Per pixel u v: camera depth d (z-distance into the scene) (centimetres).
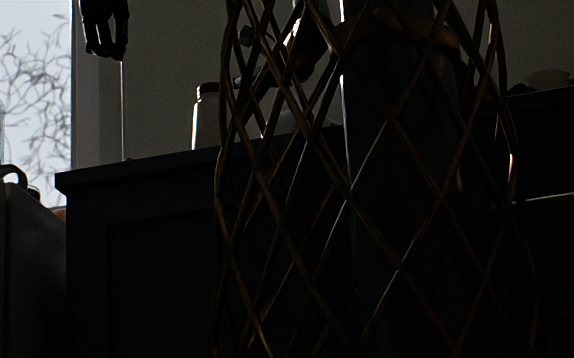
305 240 158.2
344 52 134.8
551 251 160.9
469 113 136.9
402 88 138.9
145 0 241.8
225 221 144.0
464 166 141.0
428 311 124.4
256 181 140.2
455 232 129.5
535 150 165.9
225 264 140.7
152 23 239.7
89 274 175.3
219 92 152.3
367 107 138.4
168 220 176.0
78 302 174.3
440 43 143.7
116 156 232.1
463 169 140.6
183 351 169.2
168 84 234.5
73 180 179.4
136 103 234.8
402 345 128.4
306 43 188.5
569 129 165.7
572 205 162.3
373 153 129.9
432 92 141.2
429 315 124.4
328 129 172.6
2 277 169.0
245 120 204.7
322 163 132.0
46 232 184.0
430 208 128.9
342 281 167.1
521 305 159.6
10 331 169.2
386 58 139.7
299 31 139.8
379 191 134.7
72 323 173.5
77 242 177.4
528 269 135.2
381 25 140.2
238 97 145.9
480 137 168.3
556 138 165.7
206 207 174.4
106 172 178.6
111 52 156.8
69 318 173.8
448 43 144.6
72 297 174.8
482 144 167.9
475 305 127.1
